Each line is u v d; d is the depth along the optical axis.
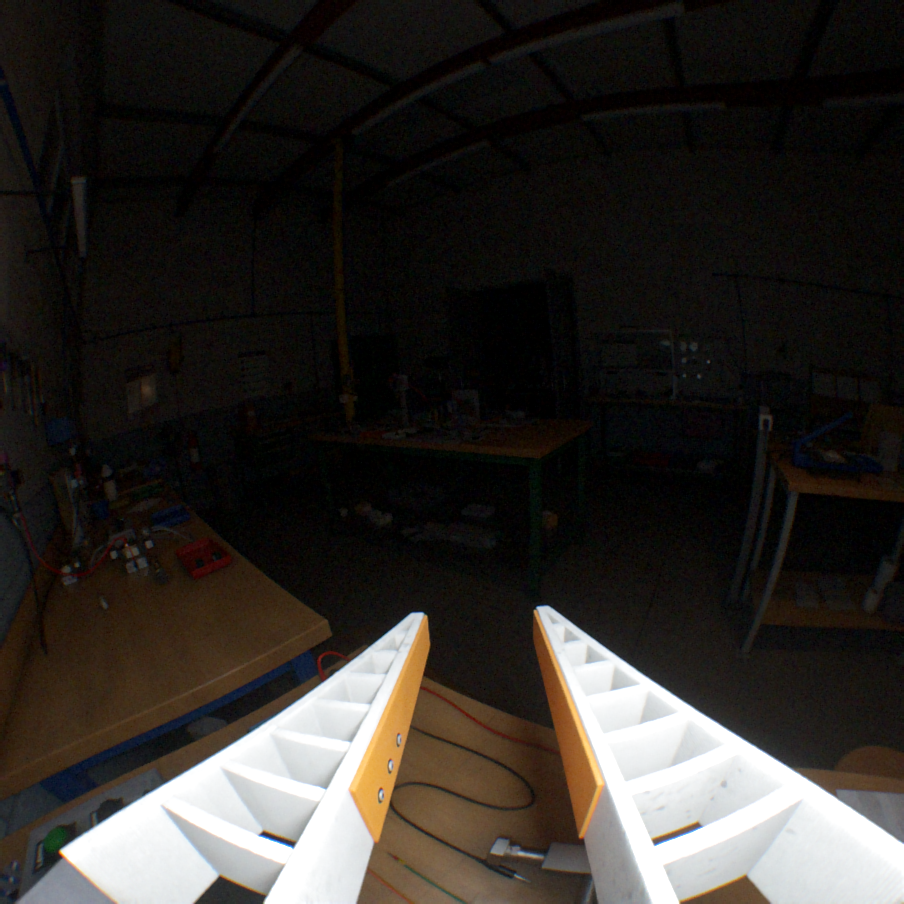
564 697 0.062
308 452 5.115
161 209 2.584
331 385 5.330
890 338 1.519
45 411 0.796
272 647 0.514
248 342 4.151
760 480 1.325
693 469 3.211
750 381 3.078
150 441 3.198
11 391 0.464
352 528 3.226
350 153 3.309
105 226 2.016
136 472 2.071
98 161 1.248
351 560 2.638
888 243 1.190
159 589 0.646
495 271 4.705
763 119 1.356
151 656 0.418
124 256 2.399
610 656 0.072
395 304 5.918
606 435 4.396
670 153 2.661
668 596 1.765
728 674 1.059
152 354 3.077
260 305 4.192
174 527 1.047
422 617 0.114
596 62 1.457
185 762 0.235
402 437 2.267
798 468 1.015
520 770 0.288
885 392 1.750
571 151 3.296
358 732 0.050
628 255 3.579
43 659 0.276
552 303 3.718
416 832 0.210
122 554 0.694
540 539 1.912
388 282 5.893
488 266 4.744
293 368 4.772
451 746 0.335
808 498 2.404
